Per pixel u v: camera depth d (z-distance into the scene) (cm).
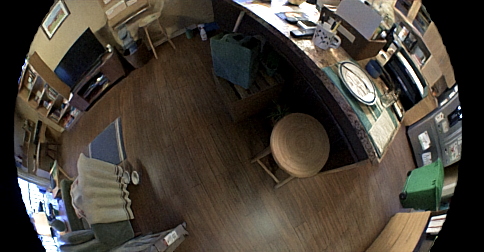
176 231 82.4
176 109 145.4
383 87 41.9
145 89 158.2
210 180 121.5
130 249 56.6
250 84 104.6
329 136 99.5
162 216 110.3
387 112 37.3
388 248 47.4
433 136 54.1
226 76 105.9
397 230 55.3
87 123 149.6
